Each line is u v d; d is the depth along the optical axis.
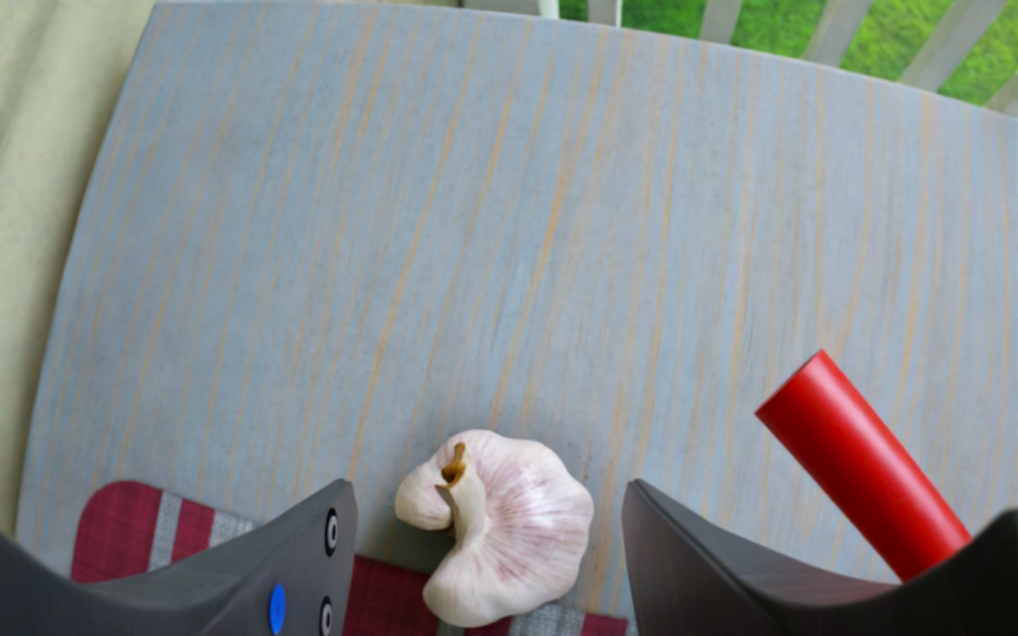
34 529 0.264
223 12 0.296
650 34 0.274
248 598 0.085
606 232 0.262
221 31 0.294
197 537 0.256
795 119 0.262
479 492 0.192
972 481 0.233
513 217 0.266
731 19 0.837
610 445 0.249
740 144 0.263
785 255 0.254
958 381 0.240
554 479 0.219
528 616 0.241
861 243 0.252
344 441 0.258
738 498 0.242
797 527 0.238
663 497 0.131
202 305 0.272
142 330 0.273
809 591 0.077
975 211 0.249
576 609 0.241
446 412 0.256
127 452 0.265
